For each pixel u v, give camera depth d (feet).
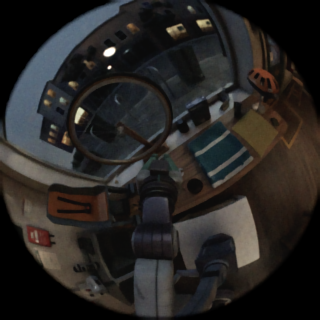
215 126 1.839
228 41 0.679
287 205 0.955
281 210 1.095
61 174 2.041
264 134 1.226
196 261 0.819
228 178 1.487
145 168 0.723
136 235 0.243
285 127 0.845
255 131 1.375
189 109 1.780
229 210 1.409
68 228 1.733
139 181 0.536
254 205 1.955
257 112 1.389
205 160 1.804
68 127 1.122
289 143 1.427
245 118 1.569
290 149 1.376
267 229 1.197
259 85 0.777
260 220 1.570
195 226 1.641
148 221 0.339
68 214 1.391
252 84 0.933
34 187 1.175
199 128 2.204
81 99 0.946
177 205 1.854
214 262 0.639
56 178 1.804
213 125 1.872
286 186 1.255
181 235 1.696
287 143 1.510
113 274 0.969
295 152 1.147
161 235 0.240
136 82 1.123
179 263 2.323
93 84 0.869
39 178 1.204
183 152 2.225
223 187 1.500
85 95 0.936
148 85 1.220
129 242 2.374
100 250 1.358
